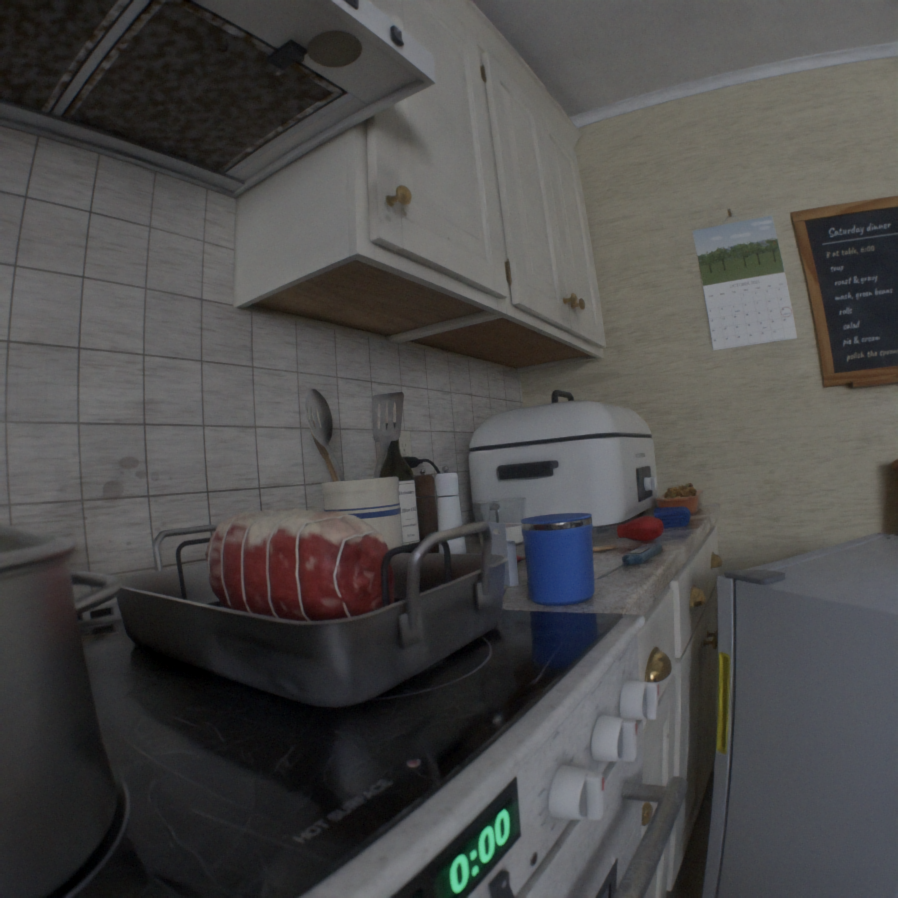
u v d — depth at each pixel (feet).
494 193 3.620
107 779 0.657
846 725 1.892
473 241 3.308
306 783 0.815
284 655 1.145
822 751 2.010
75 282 2.126
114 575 2.199
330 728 1.043
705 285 5.063
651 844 1.162
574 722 1.215
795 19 3.693
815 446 4.543
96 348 2.222
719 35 4.111
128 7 1.397
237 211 2.978
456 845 0.755
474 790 0.802
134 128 2.144
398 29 1.926
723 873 2.598
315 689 1.117
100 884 0.479
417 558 1.255
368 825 0.691
